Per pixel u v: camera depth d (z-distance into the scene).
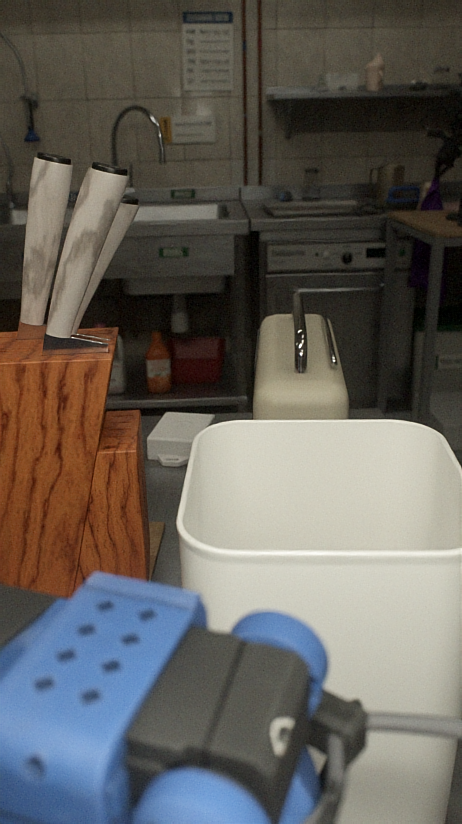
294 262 2.716
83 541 0.578
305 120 3.125
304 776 0.163
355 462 0.391
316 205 2.975
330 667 0.292
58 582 0.591
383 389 2.830
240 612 0.283
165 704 0.136
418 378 3.020
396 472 0.391
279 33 2.990
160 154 2.861
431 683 0.293
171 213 3.072
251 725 0.131
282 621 0.158
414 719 0.163
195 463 0.349
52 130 3.097
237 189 3.207
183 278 2.771
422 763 0.311
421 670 0.291
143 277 2.714
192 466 0.338
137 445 0.562
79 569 0.588
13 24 2.935
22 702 0.133
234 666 0.144
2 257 2.663
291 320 0.822
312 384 0.638
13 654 0.164
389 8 2.971
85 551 0.582
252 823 0.118
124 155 3.149
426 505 0.383
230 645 0.150
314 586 0.277
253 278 3.099
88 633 0.154
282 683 0.140
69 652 0.146
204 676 0.142
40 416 0.534
